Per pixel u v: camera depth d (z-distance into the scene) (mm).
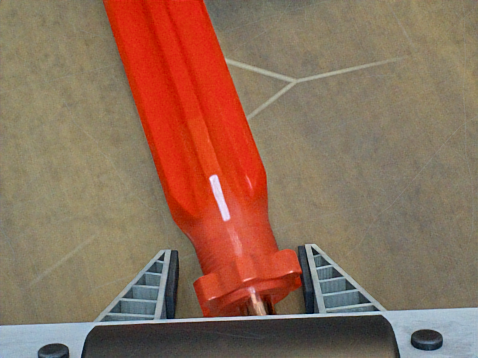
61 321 304
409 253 306
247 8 336
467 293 302
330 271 282
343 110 323
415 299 302
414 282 303
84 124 325
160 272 291
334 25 333
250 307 278
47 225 314
